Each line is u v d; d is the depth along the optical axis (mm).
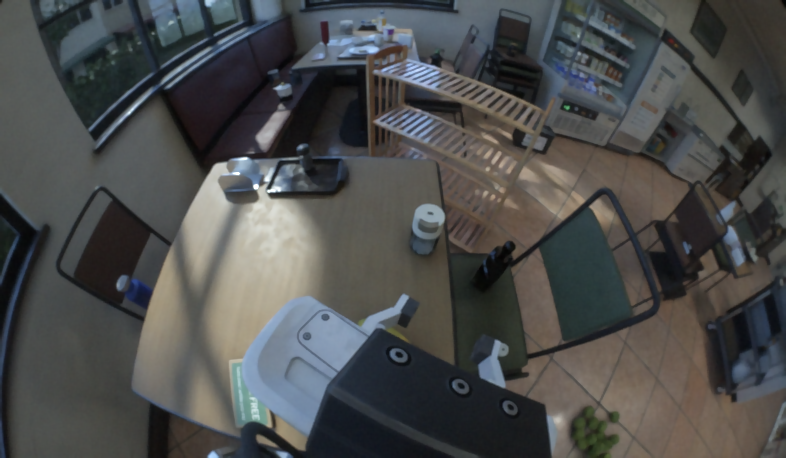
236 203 609
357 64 1168
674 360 935
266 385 105
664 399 805
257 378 106
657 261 1356
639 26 1077
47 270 298
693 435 557
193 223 570
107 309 578
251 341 425
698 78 1249
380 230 573
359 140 1867
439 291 498
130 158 679
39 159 225
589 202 537
